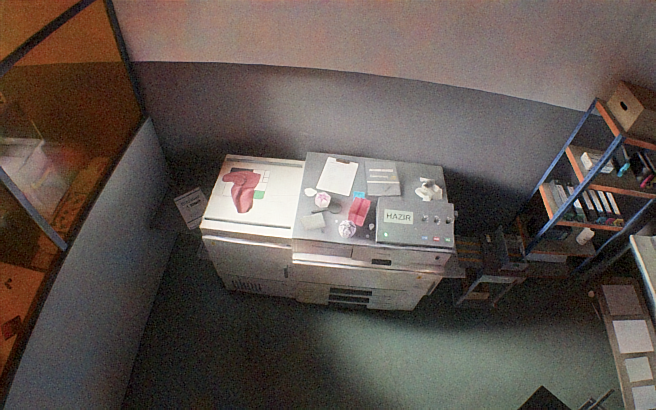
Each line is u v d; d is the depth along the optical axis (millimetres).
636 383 2268
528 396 2406
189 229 2383
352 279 2260
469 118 2230
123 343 2226
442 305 2900
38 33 1224
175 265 2945
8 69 1095
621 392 2385
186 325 2619
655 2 1396
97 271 1917
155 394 2248
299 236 2010
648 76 1758
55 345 1509
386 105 2216
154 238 2680
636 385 2257
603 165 1881
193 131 2496
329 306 2688
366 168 2369
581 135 2216
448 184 2750
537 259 3053
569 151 2226
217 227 2085
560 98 2011
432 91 2099
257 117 2365
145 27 1839
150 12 1764
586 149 2260
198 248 3075
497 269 2356
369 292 2474
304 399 2352
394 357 2597
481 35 1769
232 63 2037
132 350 2353
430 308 2878
